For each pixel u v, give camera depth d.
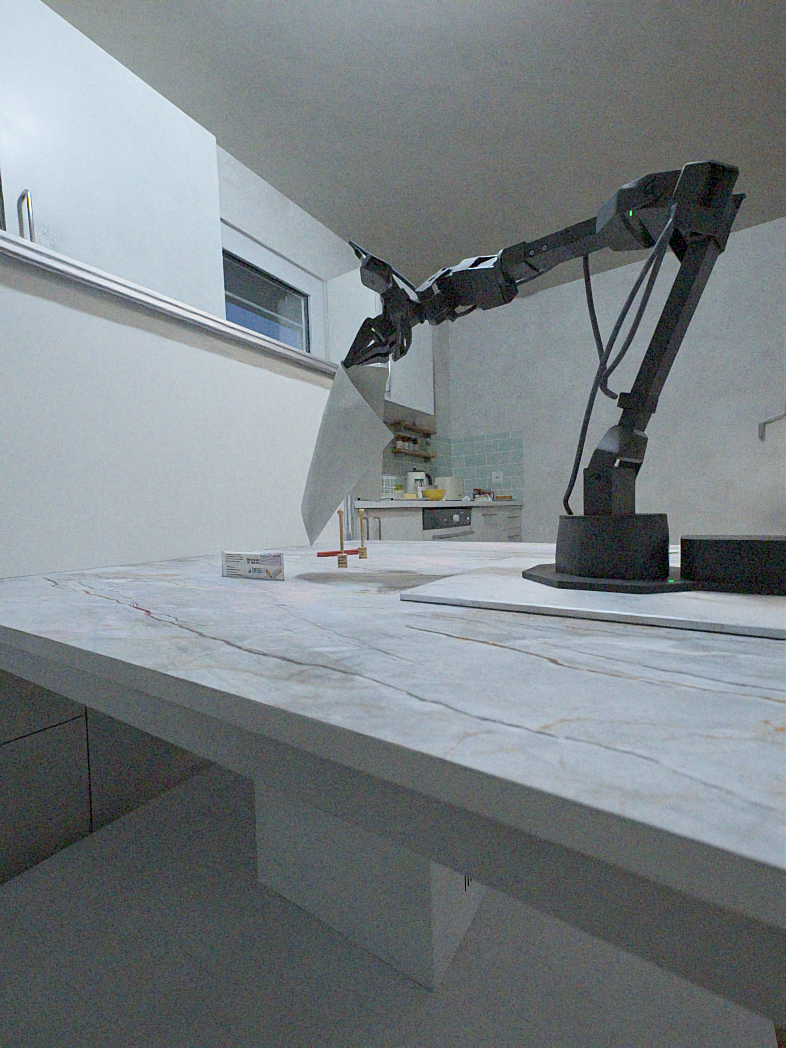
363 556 0.982
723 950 0.148
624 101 1.814
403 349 0.776
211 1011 0.581
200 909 0.727
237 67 1.633
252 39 1.541
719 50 1.635
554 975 0.611
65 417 0.907
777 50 1.647
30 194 1.108
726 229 0.485
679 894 0.154
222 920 0.706
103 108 1.274
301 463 1.451
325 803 0.242
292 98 1.753
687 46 1.615
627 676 0.273
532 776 0.175
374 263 0.708
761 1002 0.144
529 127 1.914
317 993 0.597
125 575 0.820
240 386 1.254
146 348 1.039
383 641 0.359
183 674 0.298
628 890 0.162
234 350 1.238
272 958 0.644
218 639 0.379
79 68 1.228
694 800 0.159
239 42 1.550
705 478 2.848
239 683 0.279
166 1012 0.582
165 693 0.303
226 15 1.469
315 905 0.703
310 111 1.809
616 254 2.891
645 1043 0.536
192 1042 0.549
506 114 1.849
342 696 0.255
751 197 2.411
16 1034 0.568
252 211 2.110
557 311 3.277
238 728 0.279
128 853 0.852
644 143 2.023
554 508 3.367
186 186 1.473
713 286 2.775
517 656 0.315
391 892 0.620
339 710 0.237
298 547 1.368
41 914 0.732
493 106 1.811
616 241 0.556
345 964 0.632
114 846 0.871
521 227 2.579
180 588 0.654
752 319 2.683
